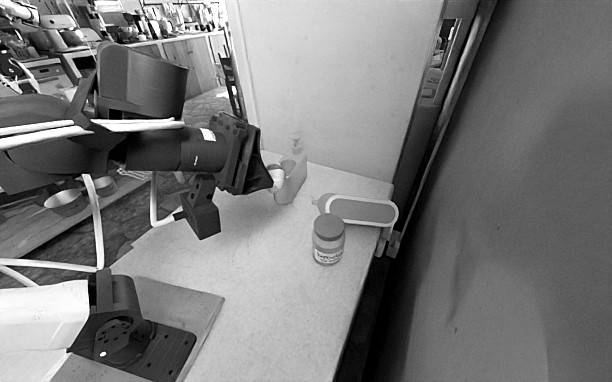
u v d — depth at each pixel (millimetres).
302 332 403
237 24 690
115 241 1627
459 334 218
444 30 2565
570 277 118
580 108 148
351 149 762
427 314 342
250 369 364
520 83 261
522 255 162
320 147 817
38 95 201
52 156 178
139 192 2053
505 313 161
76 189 1618
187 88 3945
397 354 458
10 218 1558
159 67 203
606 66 137
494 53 423
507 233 190
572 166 140
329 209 490
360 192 694
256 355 378
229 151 288
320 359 372
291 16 607
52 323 251
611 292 96
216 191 713
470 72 630
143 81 203
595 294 102
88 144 184
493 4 549
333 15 562
